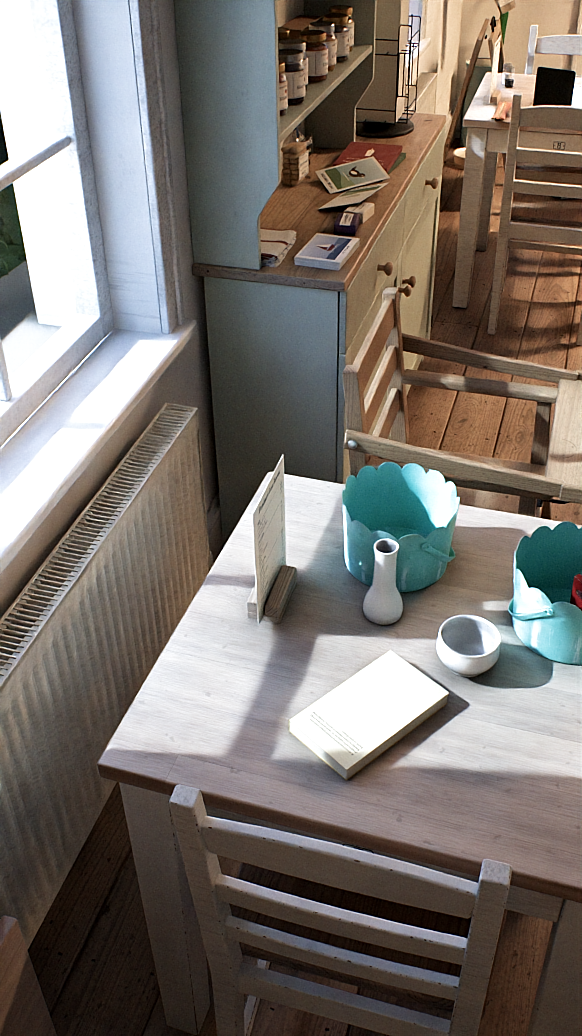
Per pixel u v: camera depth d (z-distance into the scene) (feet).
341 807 4.073
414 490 5.386
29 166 5.799
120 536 5.993
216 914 4.082
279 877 4.903
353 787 4.152
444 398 11.418
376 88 9.632
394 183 8.735
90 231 6.567
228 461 8.440
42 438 6.020
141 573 6.460
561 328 12.758
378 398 6.390
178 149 6.828
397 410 6.998
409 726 4.357
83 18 5.907
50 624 5.287
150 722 4.449
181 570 7.146
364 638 4.851
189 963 5.234
